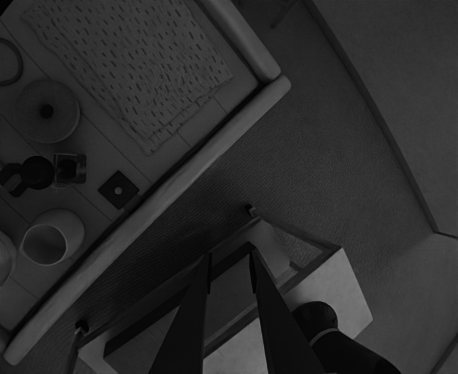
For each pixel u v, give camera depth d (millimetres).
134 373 972
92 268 398
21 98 324
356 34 1304
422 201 1897
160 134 437
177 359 116
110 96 399
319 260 740
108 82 395
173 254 1296
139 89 412
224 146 452
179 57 427
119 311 1231
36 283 393
